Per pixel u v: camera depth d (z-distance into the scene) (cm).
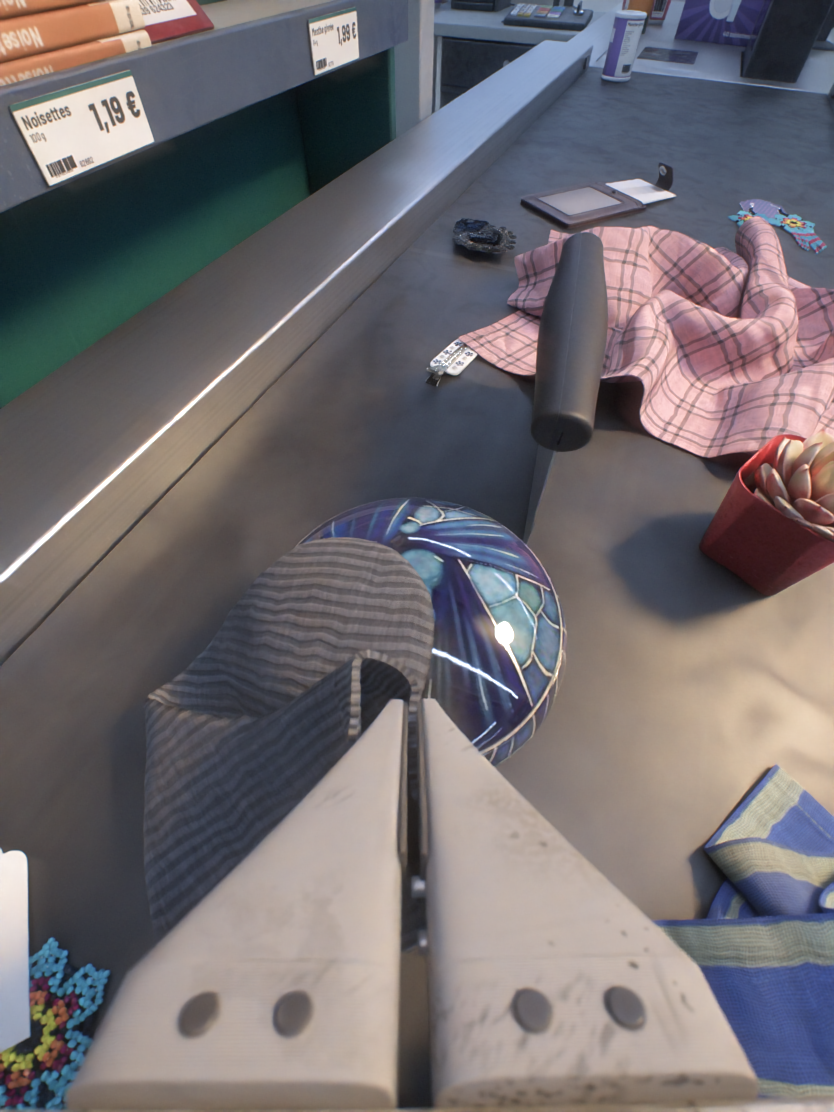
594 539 25.0
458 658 15.2
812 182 56.4
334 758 13.9
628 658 21.2
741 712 19.8
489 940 6.4
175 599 22.7
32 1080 13.4
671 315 30.7
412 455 28.5
